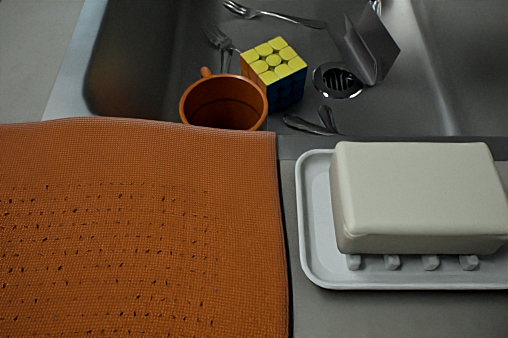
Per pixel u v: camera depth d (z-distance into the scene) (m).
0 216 0.231
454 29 0.509
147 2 0.442
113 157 0.253
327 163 0.251
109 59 0.336
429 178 0.201
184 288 0.211
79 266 0.217
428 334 0.204
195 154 0.255
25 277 0.214
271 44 0.482
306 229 0.226
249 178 0.246
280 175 0.253
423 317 0.209
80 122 0.264
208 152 0.256
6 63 0.303
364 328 0.206
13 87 0.290
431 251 0.203
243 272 0.215
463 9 0.491
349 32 0.559
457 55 0.500
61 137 0.259
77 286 0.211
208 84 0.406
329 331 0.205
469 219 0.189
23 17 0.331
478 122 0.451
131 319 0.203
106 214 0.234
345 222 0.191
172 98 0.503
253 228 0.228
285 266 0.217
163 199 0.238
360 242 0.195
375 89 0.526
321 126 0.483
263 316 0.203
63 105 0.281
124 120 0.268
